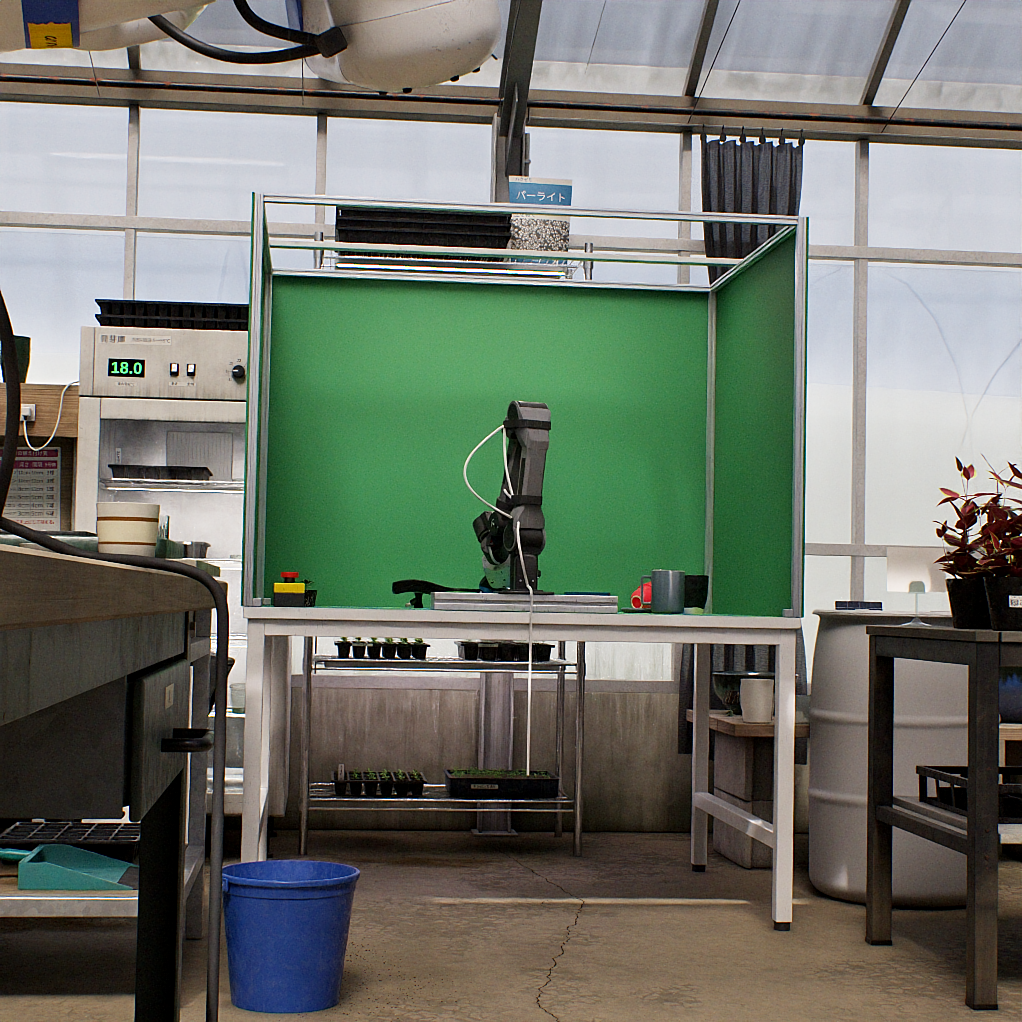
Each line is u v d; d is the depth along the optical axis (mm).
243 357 5069
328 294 5007
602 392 5077
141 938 1612
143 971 1610
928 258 6018
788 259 4335
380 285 5023
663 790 5841
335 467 4986
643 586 4843
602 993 3413
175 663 1417
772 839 4159
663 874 4934
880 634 3933
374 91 5803
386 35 874
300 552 4965
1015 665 3378
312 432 4984
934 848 4426
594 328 5083
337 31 877
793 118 5746
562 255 4745
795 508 4149
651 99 5894
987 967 3344
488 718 5742
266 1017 3162
